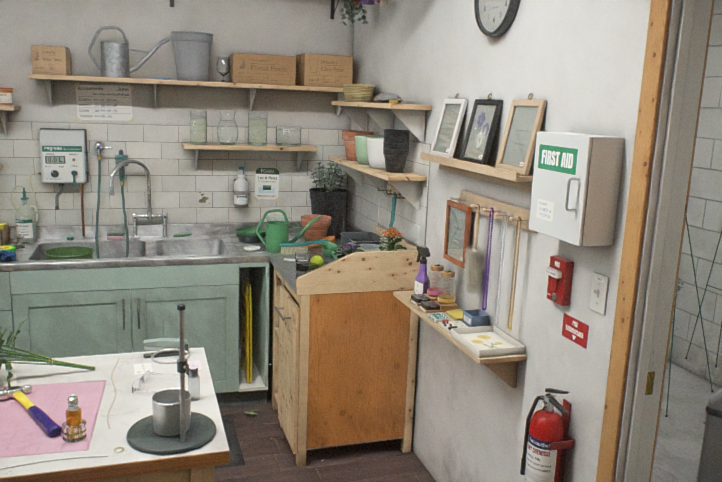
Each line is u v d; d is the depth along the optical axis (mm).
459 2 2886
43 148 3805
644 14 1834
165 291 3642
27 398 1926
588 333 2101
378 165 3488
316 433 3322
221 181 4246
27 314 3452
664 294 1912
